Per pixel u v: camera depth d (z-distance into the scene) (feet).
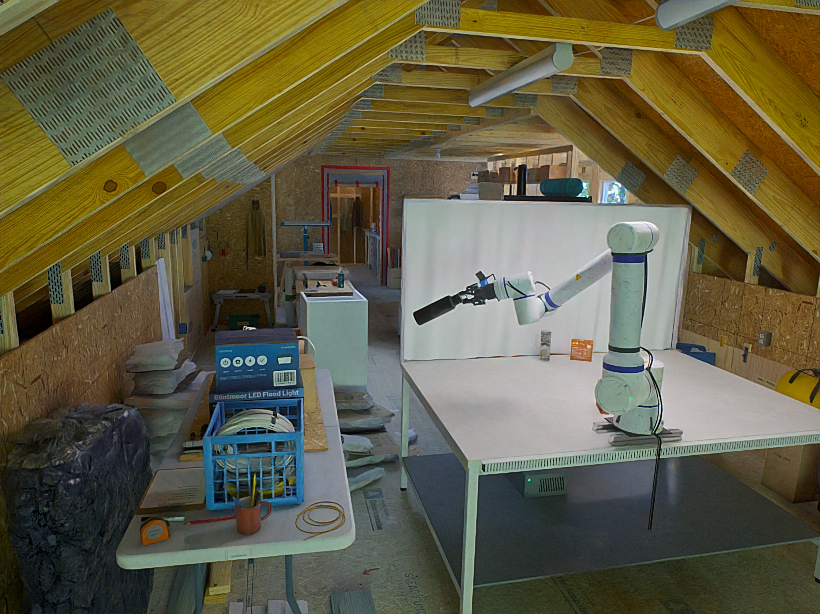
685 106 10.577
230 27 3.324
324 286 20.381
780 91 8.701
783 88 8.702
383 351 21.764
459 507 9.707
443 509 9.635
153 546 5.799
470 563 7.546
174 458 7.680
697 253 15.891
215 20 3.300
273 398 8.172
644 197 15.187
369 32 5.369
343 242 46.226
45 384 7.847
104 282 10.837
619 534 9.042
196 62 3.322
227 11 3.304
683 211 12.105
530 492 10.050
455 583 7.979
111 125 3.287
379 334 24.321
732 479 10.902
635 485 10.588
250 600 8.473
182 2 3.245
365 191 45.800
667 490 10.435
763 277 16.538
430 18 7.366
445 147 25.772
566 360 11.626
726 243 16.033
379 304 30.729
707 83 10.263
